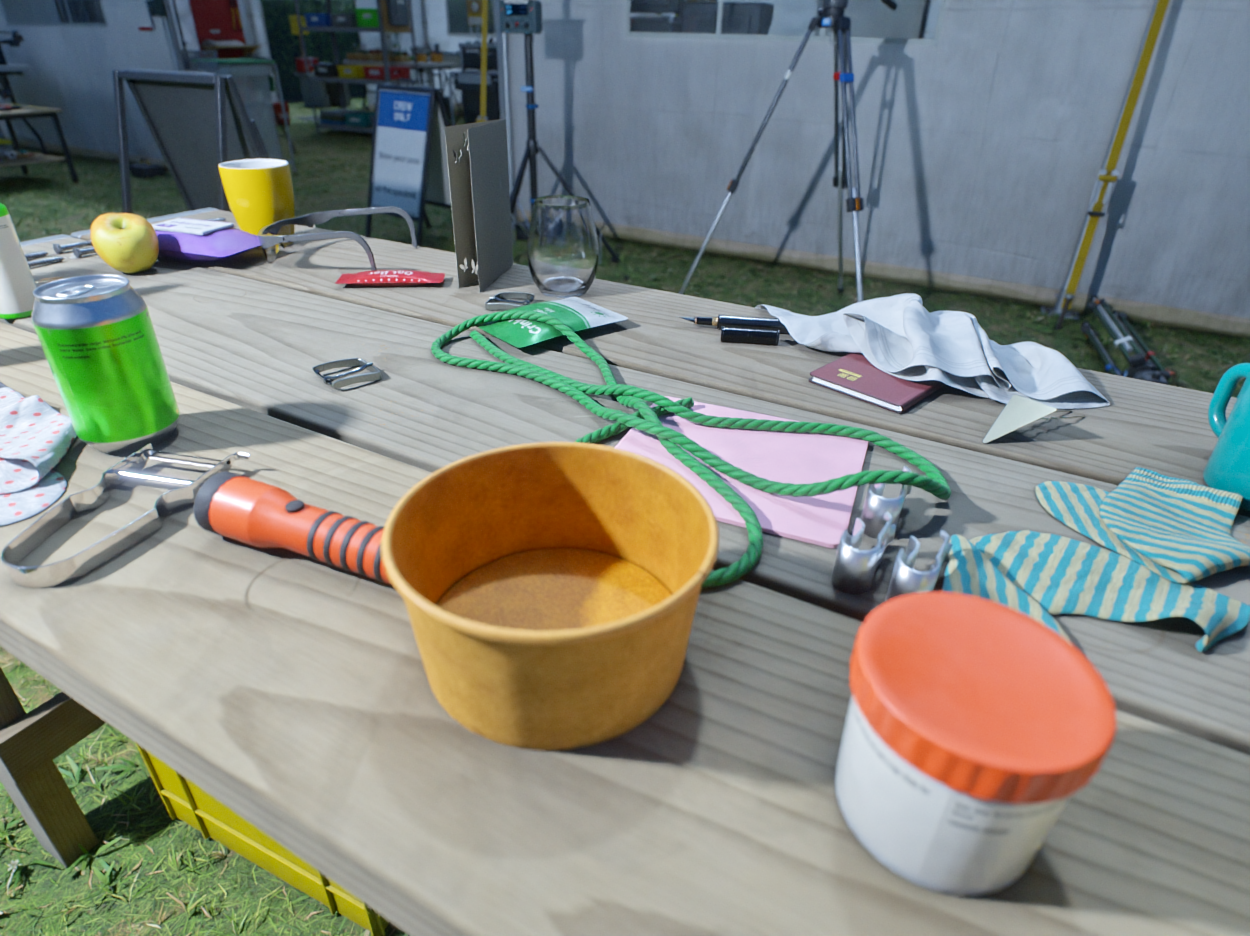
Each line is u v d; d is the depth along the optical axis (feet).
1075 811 0.961
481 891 0.854
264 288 2.831
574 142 13.303
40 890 3.188
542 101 13.260
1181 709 1.115
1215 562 1.368
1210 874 0.889
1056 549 1.453
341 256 3.259
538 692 0.950
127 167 7.288
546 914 0.833
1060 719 0.781
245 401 1.987
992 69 9.847
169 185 17.532
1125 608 1.299
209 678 1.125
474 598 1.241
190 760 1.050
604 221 13.701
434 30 35.775
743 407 2.005
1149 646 1.233
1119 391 2.163
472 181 2.646
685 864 0.888
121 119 7.127
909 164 10.825
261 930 3.074
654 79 12.101
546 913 0.834
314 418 1.889
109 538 1.357
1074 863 0.899
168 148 7.522
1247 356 9.282
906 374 2.156
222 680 1.122
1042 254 10.488
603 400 2.023
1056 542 1.475
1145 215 9.710
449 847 0.900
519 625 1.186
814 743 1.047
